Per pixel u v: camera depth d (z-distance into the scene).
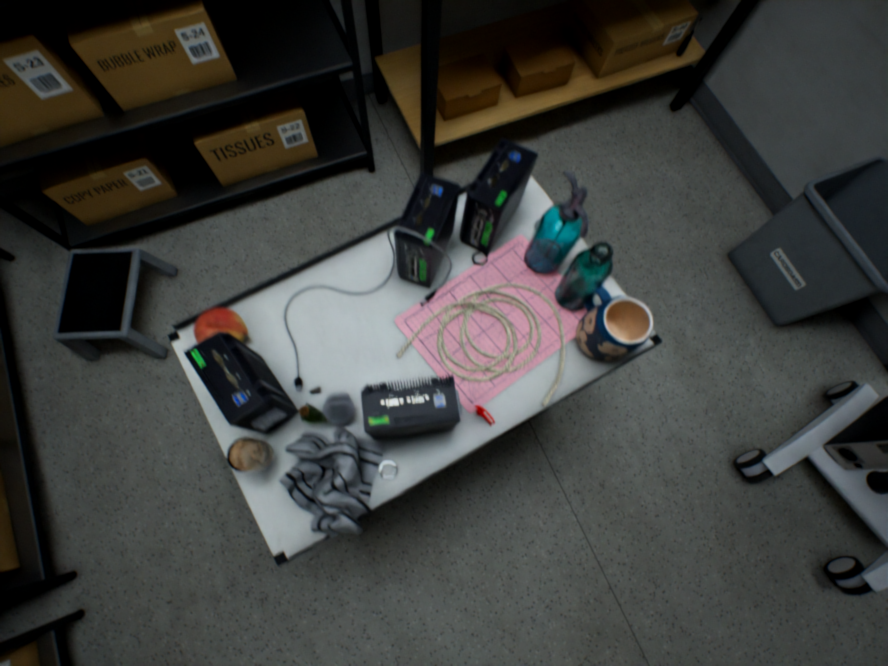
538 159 1.968
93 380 1.665
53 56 1.151
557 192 1.922
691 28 1.936
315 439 0.729
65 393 1.650
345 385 0.782
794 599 1.490
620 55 1.706
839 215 1.624
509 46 1.693
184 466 1.583
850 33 1.440
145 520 1.532
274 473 0.739
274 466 0.743
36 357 1.687
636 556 1.521
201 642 1.432
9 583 1.347
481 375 0.788
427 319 0.810
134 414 1.632
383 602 1.471
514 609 1.470
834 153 1.612
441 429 0.724
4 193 1.834
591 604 1.478
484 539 1.529
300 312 0.819
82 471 1.574
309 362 0.793
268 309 0.820
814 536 1.546
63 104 1.259
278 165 1.750
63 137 1.313
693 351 1.729
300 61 1.404
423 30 1.214
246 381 0.630
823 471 1.458
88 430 1.614
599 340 0.726
